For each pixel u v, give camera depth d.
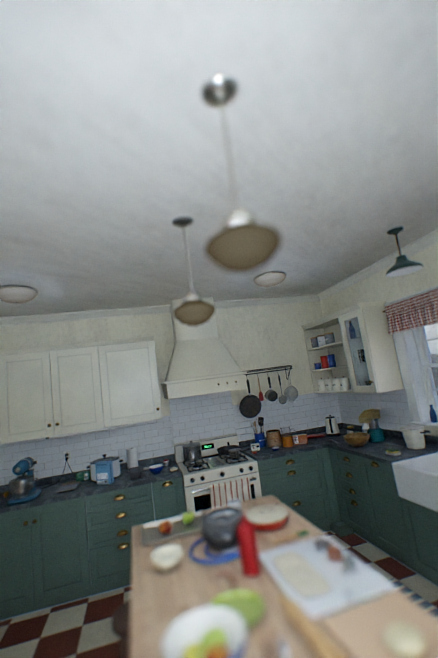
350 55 1.121
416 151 1.701
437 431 3.077
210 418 4.093
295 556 1.493
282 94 1.241
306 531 1.745
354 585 1.257
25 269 2.508
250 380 4.302
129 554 3.124
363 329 3.419
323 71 1.168
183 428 3.999
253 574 1.434
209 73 1.117
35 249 2.209
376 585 1.240
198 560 1.597
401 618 1.071
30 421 3.364
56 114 1.196
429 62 1.189
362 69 1.181
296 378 4.453
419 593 2.527
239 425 4.160
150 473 3.442
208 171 1.636
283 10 0.953
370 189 2.017
